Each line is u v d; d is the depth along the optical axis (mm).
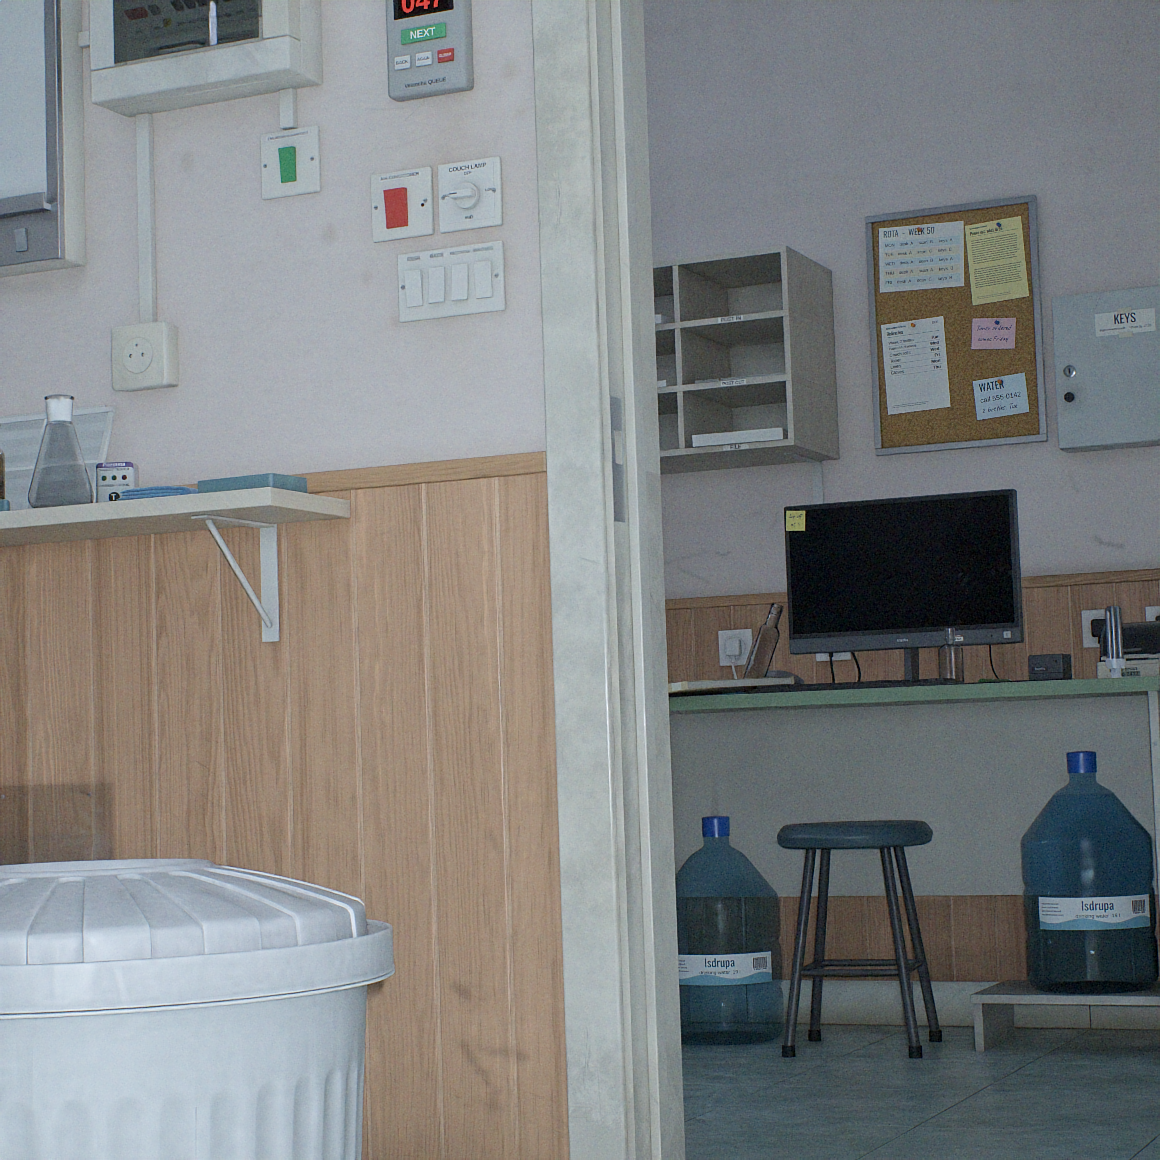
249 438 2995
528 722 2798
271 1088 1625
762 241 5559
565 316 2801
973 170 5354
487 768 2817
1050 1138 3735
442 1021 2823
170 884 1664
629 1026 2730
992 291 5305
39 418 3115
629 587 2807
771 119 5567
